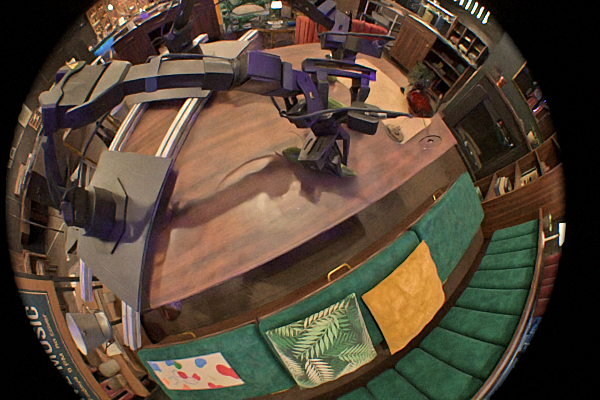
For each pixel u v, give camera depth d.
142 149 0.399
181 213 0.358
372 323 0.555
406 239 0.646
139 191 0.320
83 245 0.274
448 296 0.640
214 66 0.150
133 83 0.102
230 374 0.479
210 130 0.412
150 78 0.110
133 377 0.377
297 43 1.205
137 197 0.316
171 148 0.361
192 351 0.501
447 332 0.388
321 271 1.044
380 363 0.554
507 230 0.450
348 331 0.465
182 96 0.391
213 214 0.360
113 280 0.263
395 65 1.693
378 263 0.619
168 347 0.519
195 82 0.149
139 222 0.303
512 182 0.586
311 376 0.416
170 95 0.395
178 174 0.381
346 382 0.537
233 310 0.967
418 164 0.407
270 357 0.522
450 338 0.342
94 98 0.068
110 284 0.259
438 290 0.495
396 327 0.471
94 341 0.211
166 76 0.121
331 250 1.077
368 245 1.088
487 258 0.509
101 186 0.311
